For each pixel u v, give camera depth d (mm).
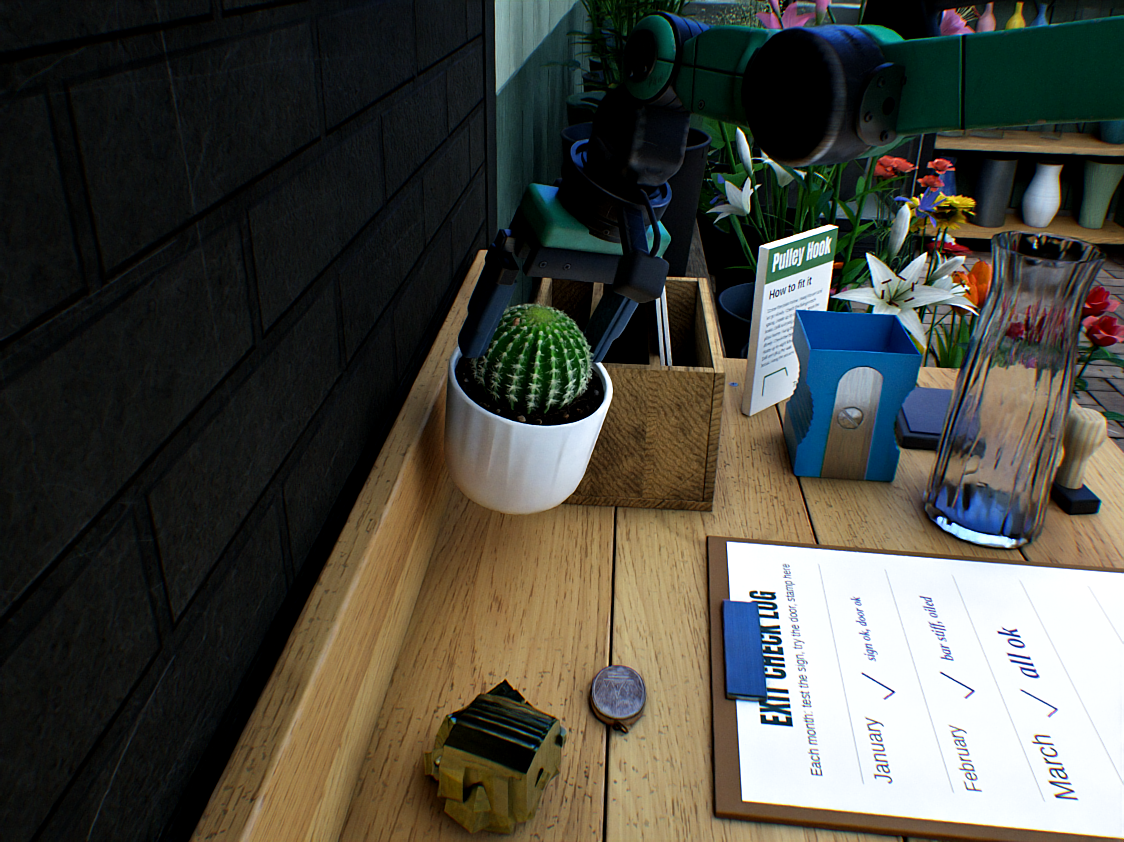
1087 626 561
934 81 334
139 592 290
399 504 513
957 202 1727
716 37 396
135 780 293
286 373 413
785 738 477
